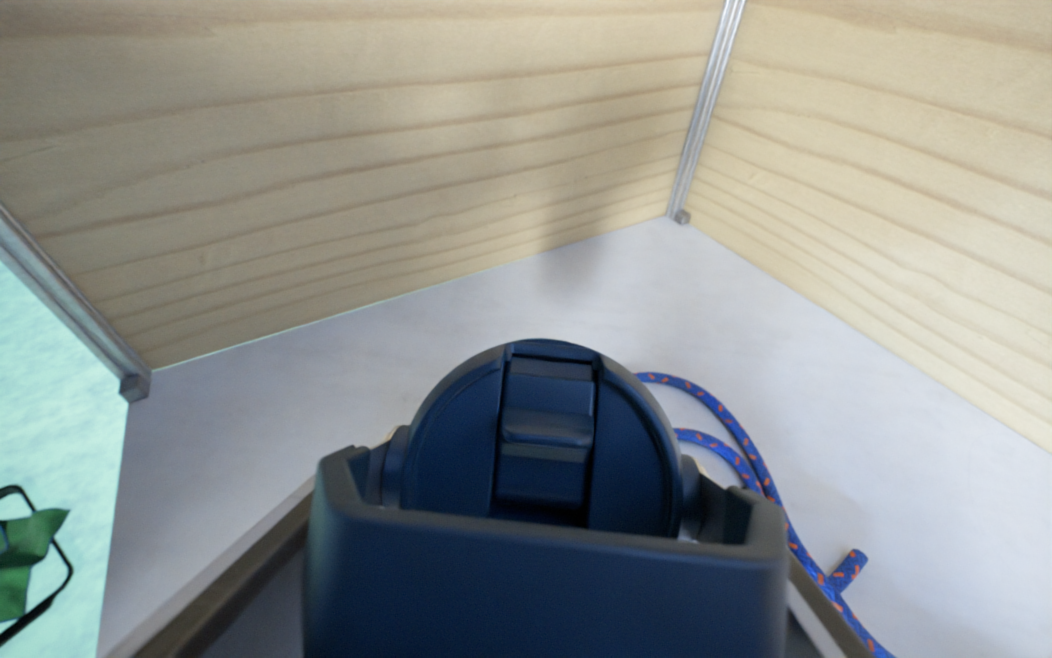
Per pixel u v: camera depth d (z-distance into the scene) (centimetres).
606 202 64.5
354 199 45.3
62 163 32.6
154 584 31.4
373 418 42.3
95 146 32.9
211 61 33.3
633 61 51.9
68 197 33.9
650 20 49.7
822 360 49.7
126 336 42.4
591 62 49.3
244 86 35.2
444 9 38.9
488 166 50.8
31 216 33.6
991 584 33.0
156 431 40.5
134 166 34.8
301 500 7.9
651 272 61.3
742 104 57.2
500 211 55.7
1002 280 40.6
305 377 45.7
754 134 57.0
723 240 66.8
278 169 40.1
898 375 48.3
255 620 5.9
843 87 46.7
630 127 58.0
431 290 57.0
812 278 56.4
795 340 52.0
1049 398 40.4
